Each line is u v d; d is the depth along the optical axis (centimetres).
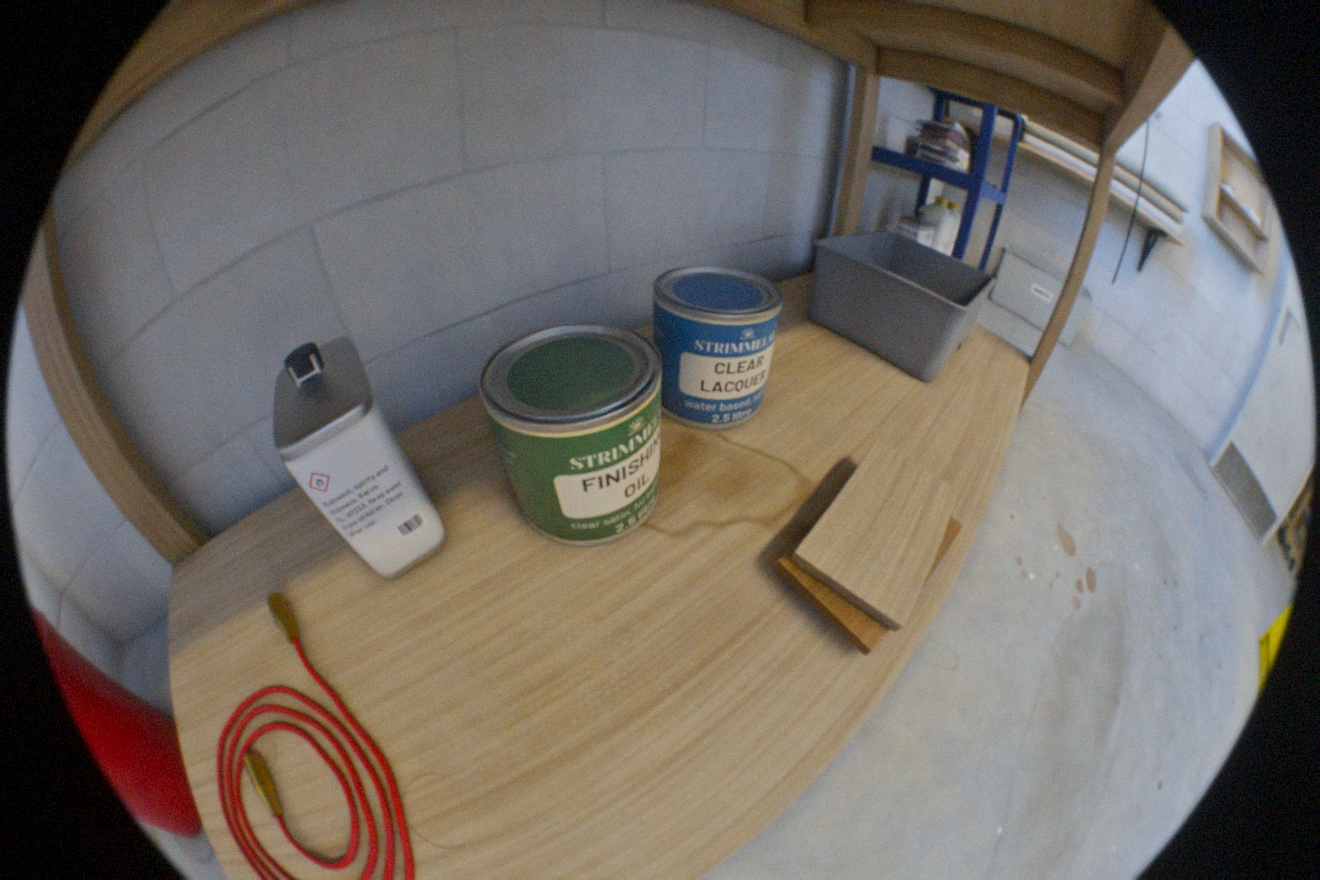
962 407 56.3
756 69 58.6
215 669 19.5
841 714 25.7
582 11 35.6
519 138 44.9
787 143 76.5
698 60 51.4
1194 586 29.1
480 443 48.3
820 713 26.0
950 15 26.9
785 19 44.7
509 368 33.2
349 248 38.4
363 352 47.5
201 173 16.9
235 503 39.6
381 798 17.1
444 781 20.3
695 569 36.6
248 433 38.2
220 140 16.5
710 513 41.5
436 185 41.8
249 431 38.3
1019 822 17.7
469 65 33.3
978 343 75.3
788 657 29.9
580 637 31.3
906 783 28.0
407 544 32.7
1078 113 31.8
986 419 54.2
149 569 25.6
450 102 35.5
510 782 21.3
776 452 48.2
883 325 62.3
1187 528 42.3
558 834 18.5
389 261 43.5
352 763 18.9
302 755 17.6
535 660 29.4
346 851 12.0
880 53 61.3
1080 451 68.2
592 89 45.9
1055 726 26.4
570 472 30.5
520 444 29.1
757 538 39.2
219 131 15.6
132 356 18.0
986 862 15.2
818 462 47.0
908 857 20.2
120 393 17.4
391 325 48.6
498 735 24.2
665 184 65.2
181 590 24.2
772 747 24.2
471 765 21.8
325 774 17.2
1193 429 72.6
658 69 49.1
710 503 42.4
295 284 35.3
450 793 19.6
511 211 51.3
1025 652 36.8
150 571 25.8
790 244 99.4
